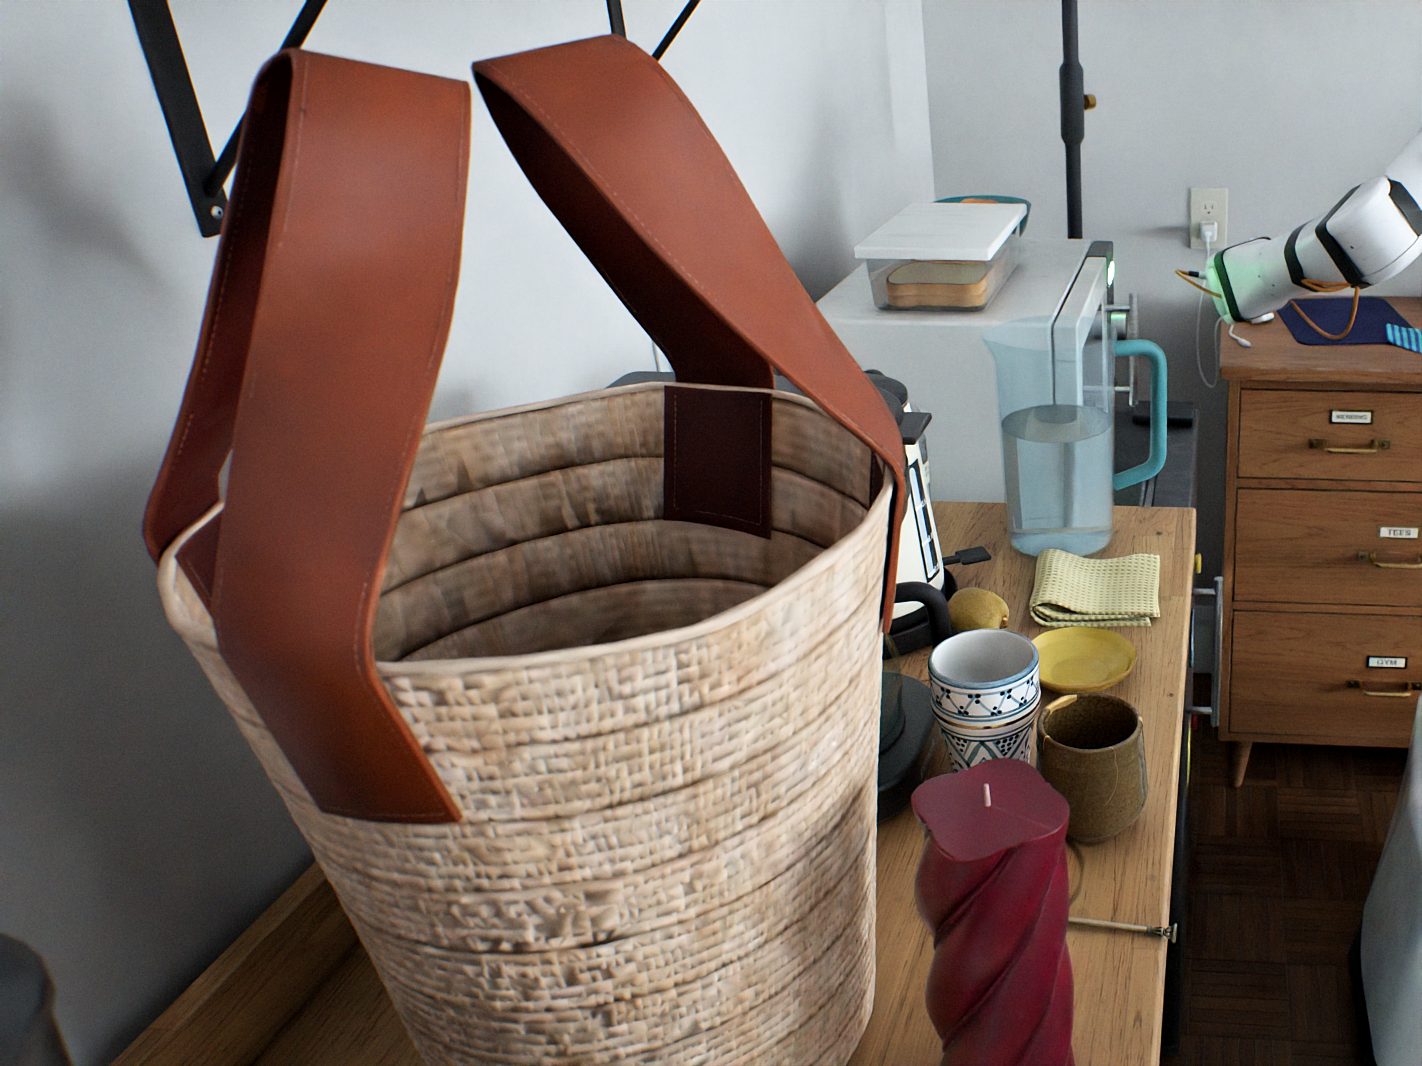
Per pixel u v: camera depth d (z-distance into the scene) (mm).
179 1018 639
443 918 505
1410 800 1742
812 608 517
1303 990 1906
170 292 660
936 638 910
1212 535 2625
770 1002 590
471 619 685
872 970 698
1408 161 1385
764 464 704
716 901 540
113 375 627
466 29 909
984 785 571
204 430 505
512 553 696
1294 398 2002
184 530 529
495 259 952
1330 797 2341
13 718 580
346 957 758
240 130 660
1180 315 2432
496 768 463
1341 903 2080
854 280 1519
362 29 800
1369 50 2208
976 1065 596
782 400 691
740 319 538
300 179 438
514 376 982
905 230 1424
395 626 648
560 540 709
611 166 508
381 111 457
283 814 750
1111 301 1731
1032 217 2373
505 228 964
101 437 621
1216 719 1569
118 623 634
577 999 532
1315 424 2018
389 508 437
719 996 565
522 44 981
